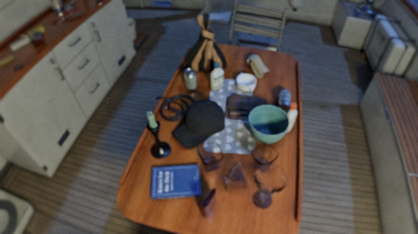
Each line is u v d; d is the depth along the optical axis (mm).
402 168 1410
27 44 1546
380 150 1759
